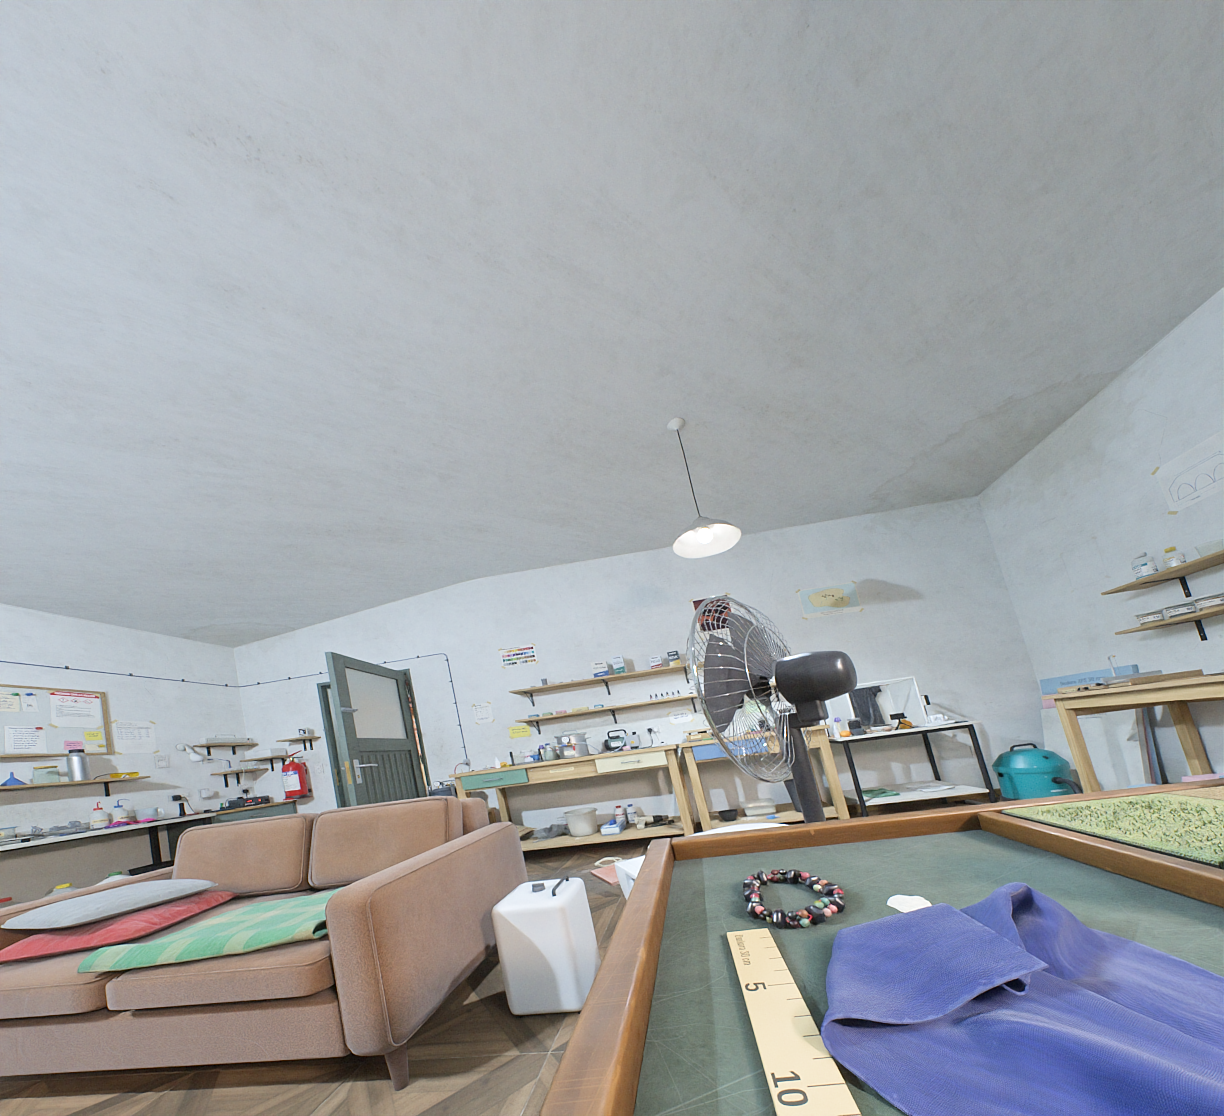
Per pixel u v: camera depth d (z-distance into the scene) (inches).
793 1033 5.61
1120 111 42.67
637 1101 5.01
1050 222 51.94
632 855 102.15
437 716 133.01
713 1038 5.88
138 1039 36.97
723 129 40.73
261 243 45.32
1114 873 9.28
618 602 128.35
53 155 37.59
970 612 116.34
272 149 38.71
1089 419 85.42
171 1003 35.52
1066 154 45.58
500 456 81.31
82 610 104.53
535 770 104.58
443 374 62.91
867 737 96.43
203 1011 36.59
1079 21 36.65
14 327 49.59
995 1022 5.12
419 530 103.38
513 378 64.90
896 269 55.38
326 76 35.03
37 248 43.63
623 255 50.27
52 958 43.03
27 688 95.84
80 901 45.75
